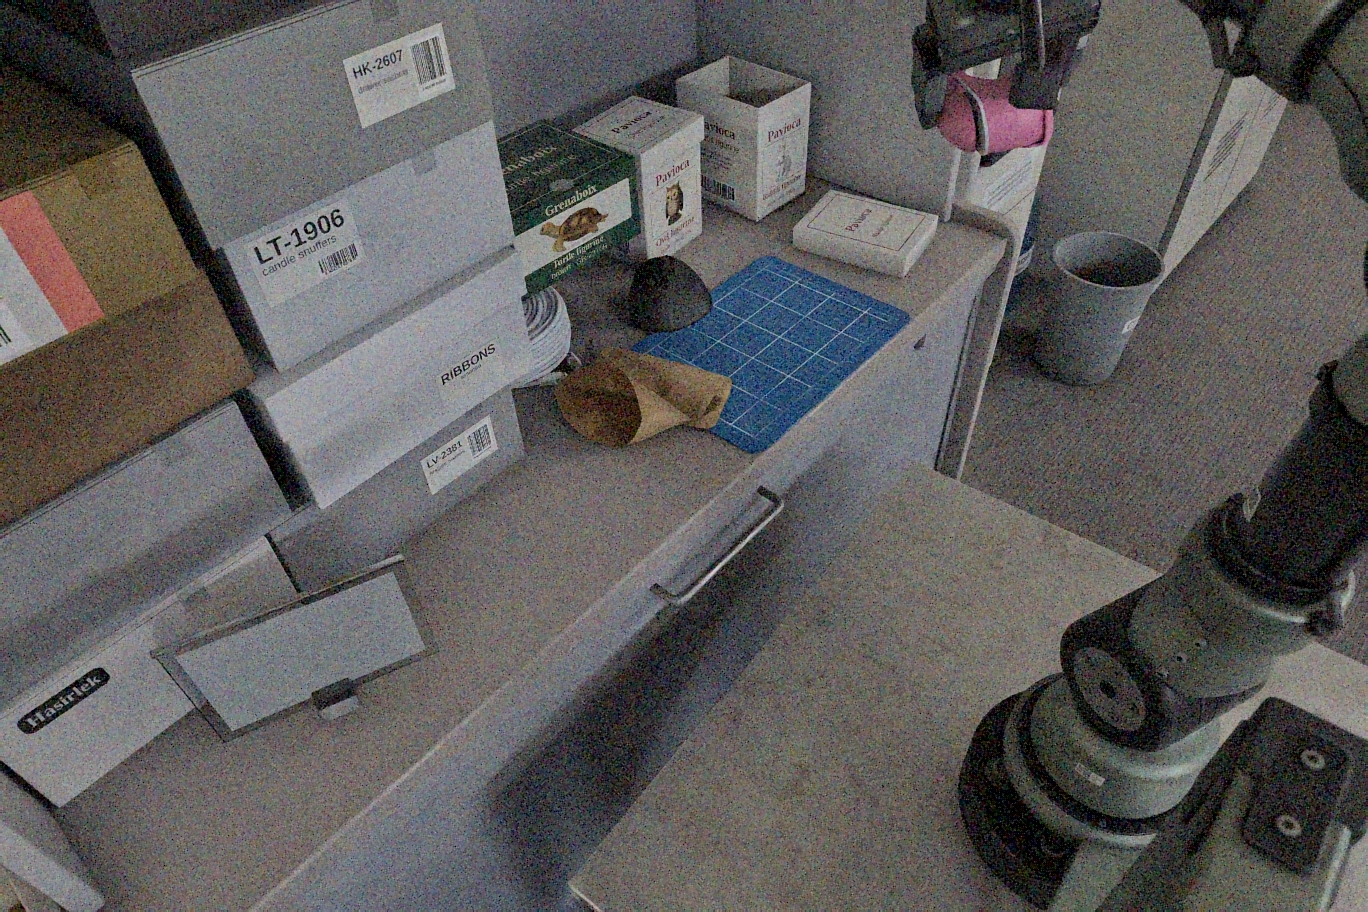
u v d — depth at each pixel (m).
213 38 0.521
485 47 1.047
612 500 0.873
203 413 0.629
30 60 0.600
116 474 0.597
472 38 0.644
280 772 0.689
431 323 0.725
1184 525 1.695
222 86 0.530
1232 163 2.158
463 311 0.745
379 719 0.717
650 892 0.683
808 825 0.714
